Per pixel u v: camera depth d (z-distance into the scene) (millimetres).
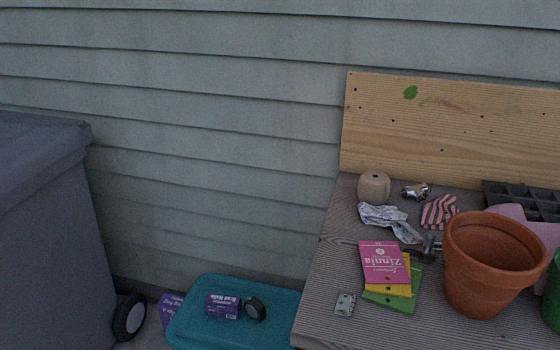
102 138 1308
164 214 1418
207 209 1335
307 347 622
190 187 1318
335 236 820
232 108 1112
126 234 1536
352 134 989
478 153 921
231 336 1154
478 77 890
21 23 1168
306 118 1062
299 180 1175
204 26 1011
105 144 1314
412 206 912
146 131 1244
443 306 657
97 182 1432
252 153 1168
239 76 1054
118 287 1747
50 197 1052
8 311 971
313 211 1220
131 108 1210
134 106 1204
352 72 914
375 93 919
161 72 1115
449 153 941
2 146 958
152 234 1495
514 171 917
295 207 1232
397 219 840
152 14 1038
